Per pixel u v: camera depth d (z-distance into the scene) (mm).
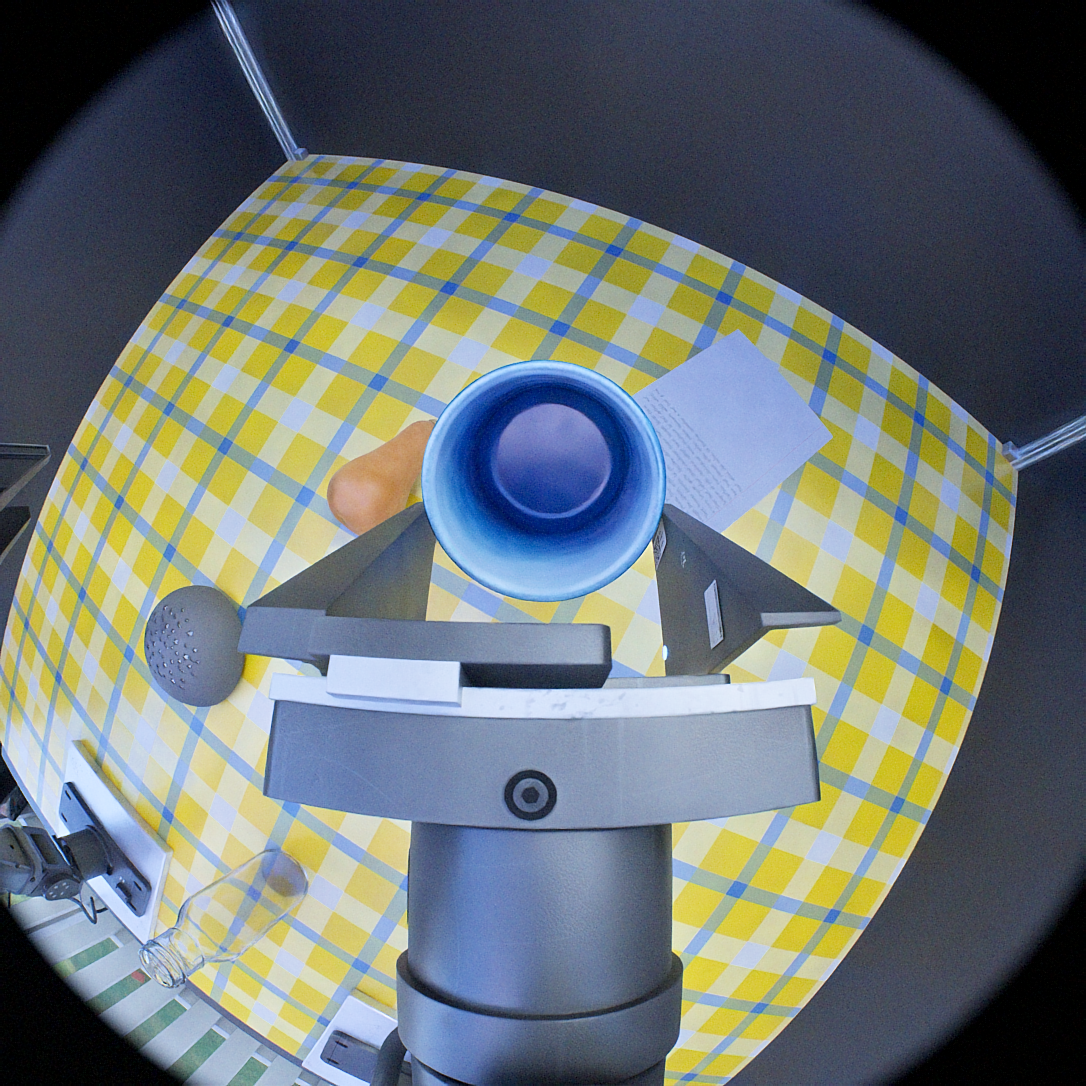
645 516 158
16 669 392
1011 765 258
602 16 223
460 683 75
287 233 490
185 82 273
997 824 236
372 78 359
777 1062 248
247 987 314
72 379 409
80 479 438
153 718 378
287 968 323
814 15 140
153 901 319
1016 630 327
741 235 412
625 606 386
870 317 404
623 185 425
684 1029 300
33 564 420
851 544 388
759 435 410
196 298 480
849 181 275
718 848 343
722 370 423
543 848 67
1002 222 194
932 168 205
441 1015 52
